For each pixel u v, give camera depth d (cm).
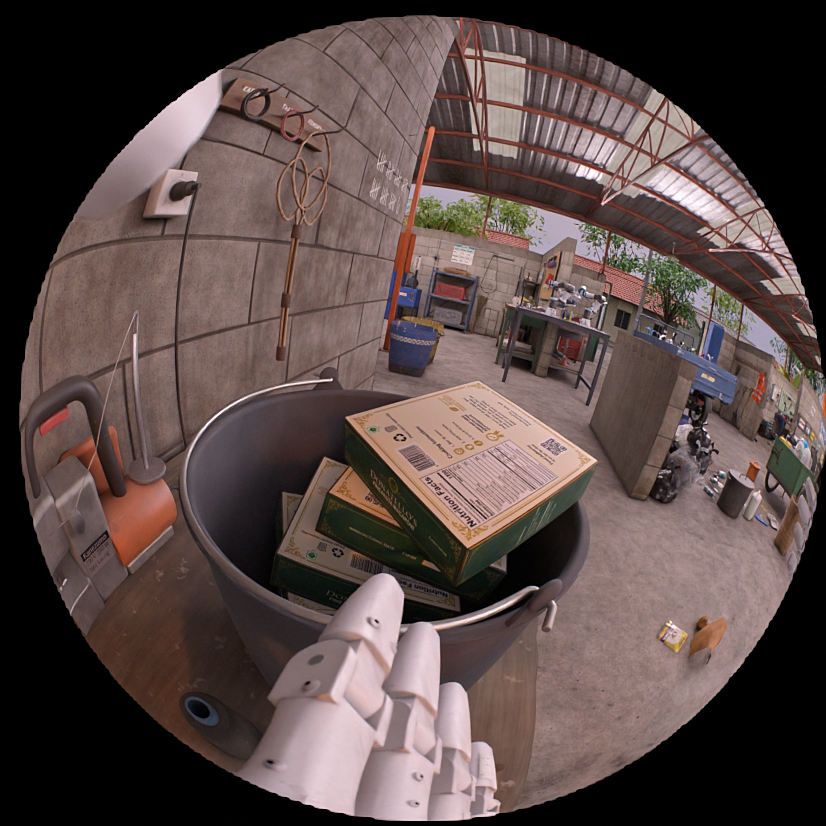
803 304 275.1
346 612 6.0
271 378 99.1
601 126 306.9
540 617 118.2
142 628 26.4
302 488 38.5
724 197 276.9
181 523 46.6
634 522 189.0
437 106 384.6
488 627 14.1
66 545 19.5
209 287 61.8
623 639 105.9
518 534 20.4
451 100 360.9
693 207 383.5
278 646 15.9
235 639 32.3
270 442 33.3
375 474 23.1
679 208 410.4
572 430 318.6
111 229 29.5
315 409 36.3
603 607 123.8
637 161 352.9
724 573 140.4
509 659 37.9
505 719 28.9
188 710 13.5
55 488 20.0
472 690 33.0
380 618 6.0
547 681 89.6
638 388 242.9
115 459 32.6
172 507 41.9
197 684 23.7
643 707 69.4
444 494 20.0
